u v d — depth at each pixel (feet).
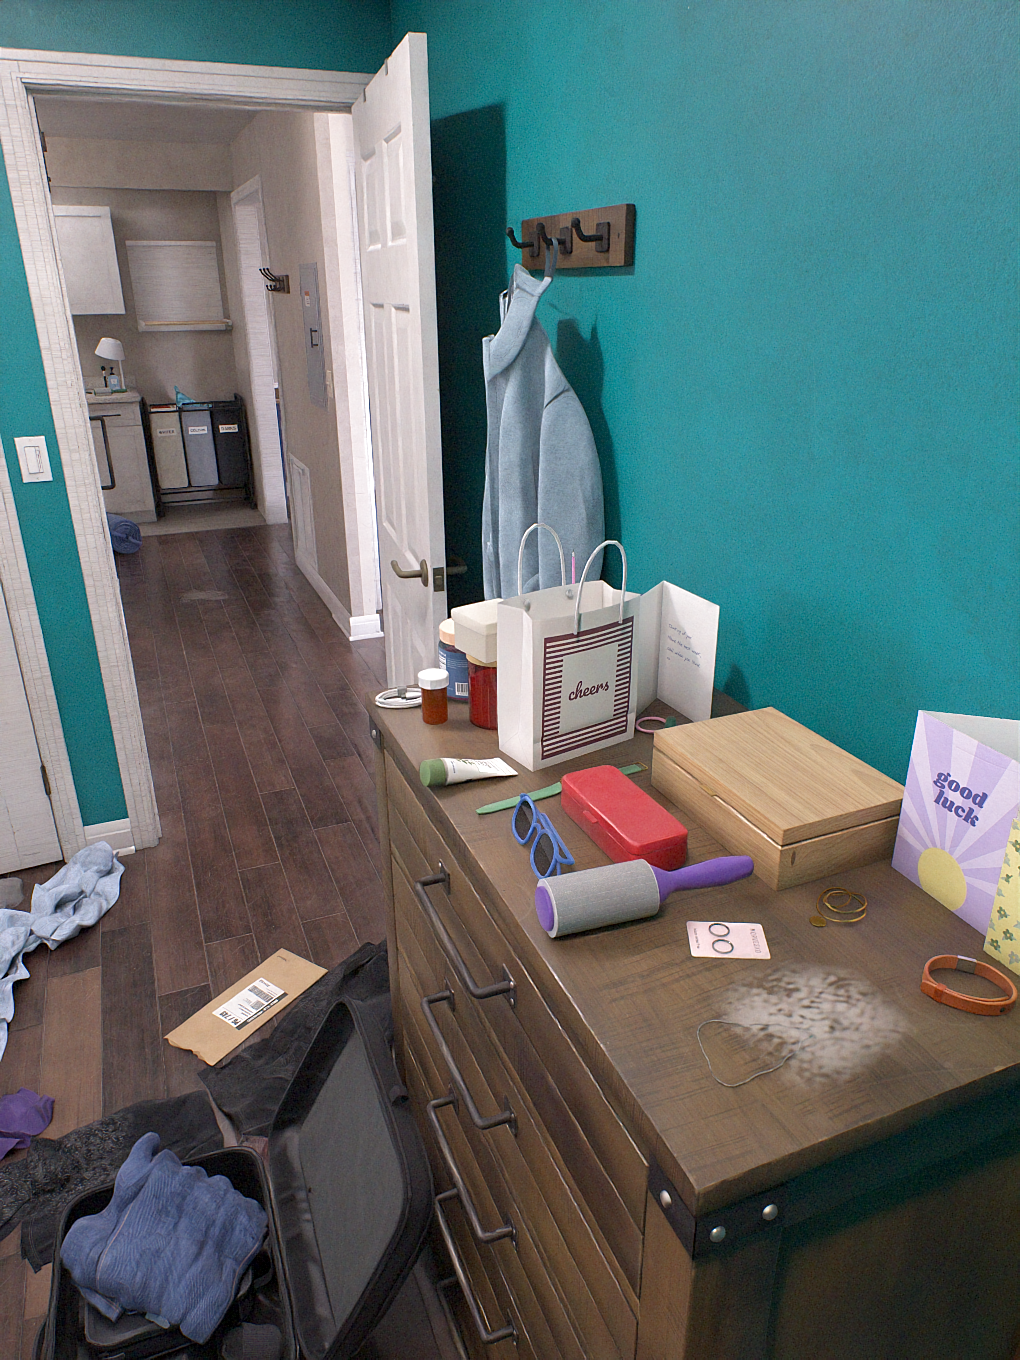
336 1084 5.479
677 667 4.318
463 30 6.509
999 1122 2.513
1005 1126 2.534
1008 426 3.000
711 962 2.758
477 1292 4.427
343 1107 5.298
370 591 15.111
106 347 21.792
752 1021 2.536
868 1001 2.603
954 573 3.289
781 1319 2.499
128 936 8.310
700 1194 2.075
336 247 13.124
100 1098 6.651
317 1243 5.105
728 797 3.243
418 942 4.443
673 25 4.300
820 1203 2.319
